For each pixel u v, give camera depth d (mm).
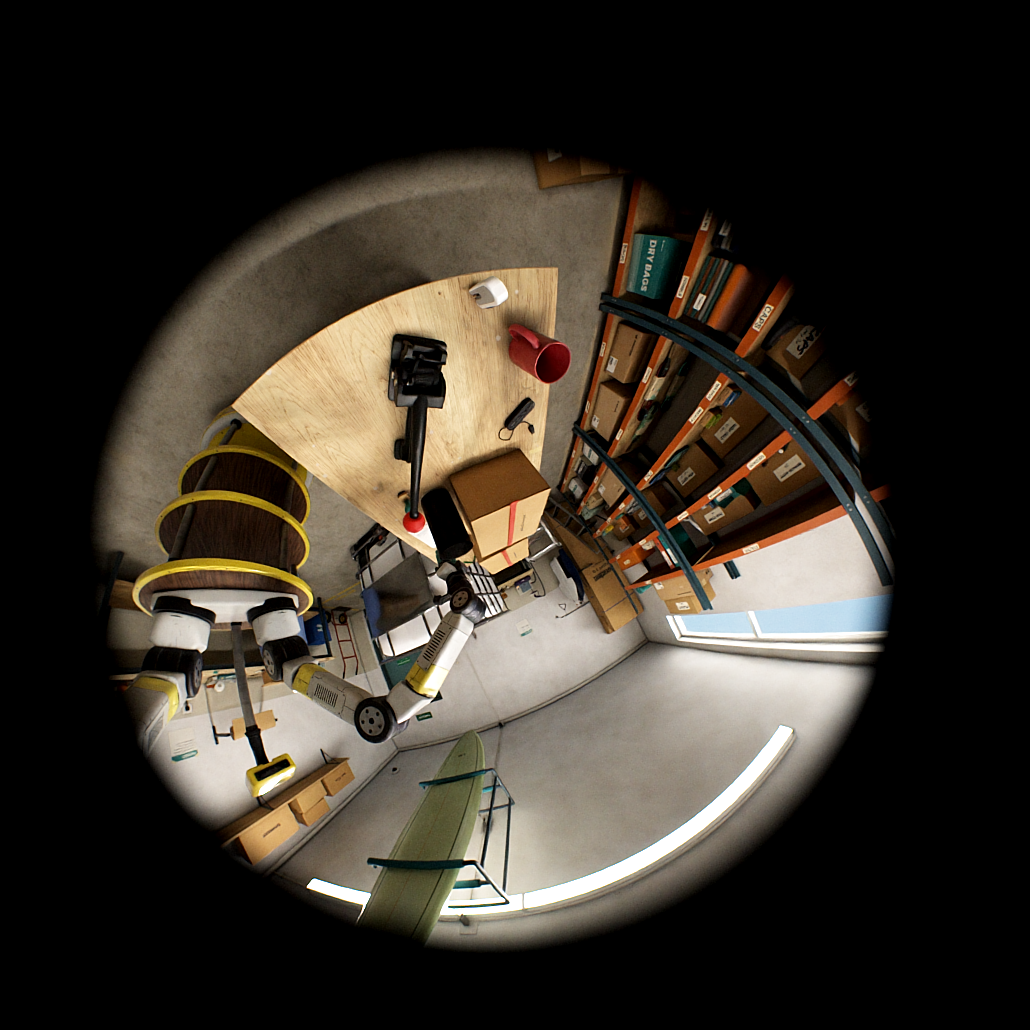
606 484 1739
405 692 344
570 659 2790
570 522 2857
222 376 291
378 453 382
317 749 1374
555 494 2872
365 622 3364
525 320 244
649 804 511
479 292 163
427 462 474
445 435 427
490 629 3106
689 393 844
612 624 2522
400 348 218
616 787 760
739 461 744
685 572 1148
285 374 160
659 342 570
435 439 424
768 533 557
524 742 1865
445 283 157
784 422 275
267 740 942
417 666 389
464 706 2718
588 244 350
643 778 712
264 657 342
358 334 175
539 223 271
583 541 2856
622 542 2531
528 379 370
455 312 202
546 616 3067
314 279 247
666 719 1087
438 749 2309
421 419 278
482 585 1937
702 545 1301
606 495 1824
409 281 407
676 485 1225
